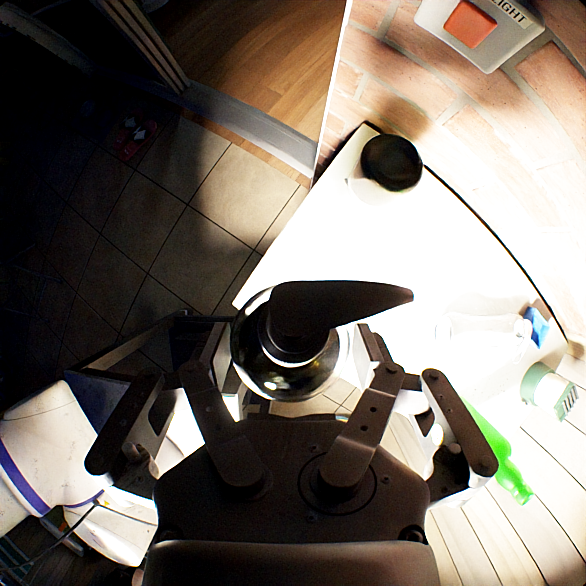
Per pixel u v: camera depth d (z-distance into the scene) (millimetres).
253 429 85
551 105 122
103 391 481
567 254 280
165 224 1256
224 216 1248
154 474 74
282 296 83
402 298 87
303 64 1118
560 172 184
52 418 255
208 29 1065
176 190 1231
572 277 304
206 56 1106
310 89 1144
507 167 266
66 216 1248
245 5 1027
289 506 59
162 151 1199
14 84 999
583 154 129
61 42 592
